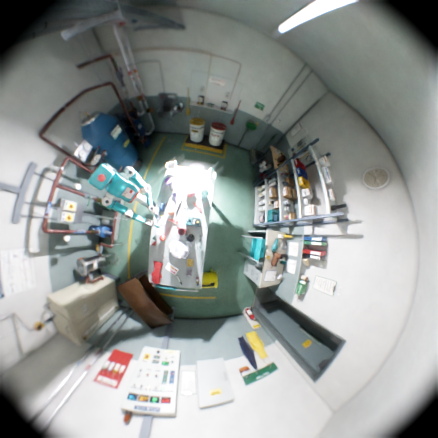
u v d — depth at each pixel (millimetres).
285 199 1443
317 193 1027
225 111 1248
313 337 733
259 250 1335
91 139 430
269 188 1873
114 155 892
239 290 1980
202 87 806
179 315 1553
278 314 1591
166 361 468
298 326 1064
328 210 638
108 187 393
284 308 1781
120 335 572
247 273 1815
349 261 498
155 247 908
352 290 365
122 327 728
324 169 680
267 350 792
